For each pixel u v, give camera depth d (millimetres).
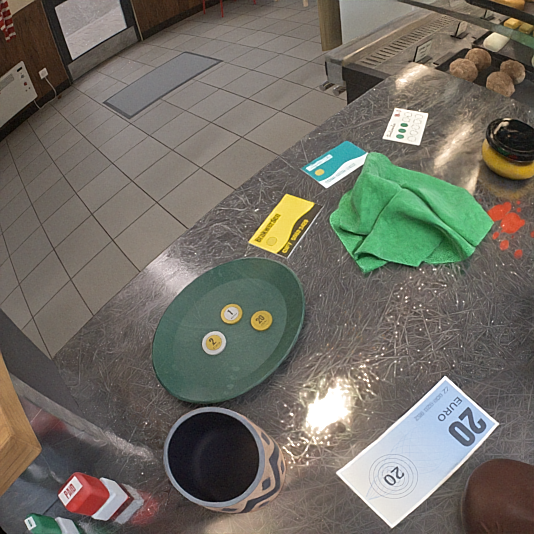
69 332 1431
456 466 286
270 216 489
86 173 2140
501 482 241
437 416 319
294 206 496
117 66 3241
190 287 416
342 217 473
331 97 2346
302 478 295
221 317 398
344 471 296
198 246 469
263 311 400
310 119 2208
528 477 239
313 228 472
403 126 585
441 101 628
